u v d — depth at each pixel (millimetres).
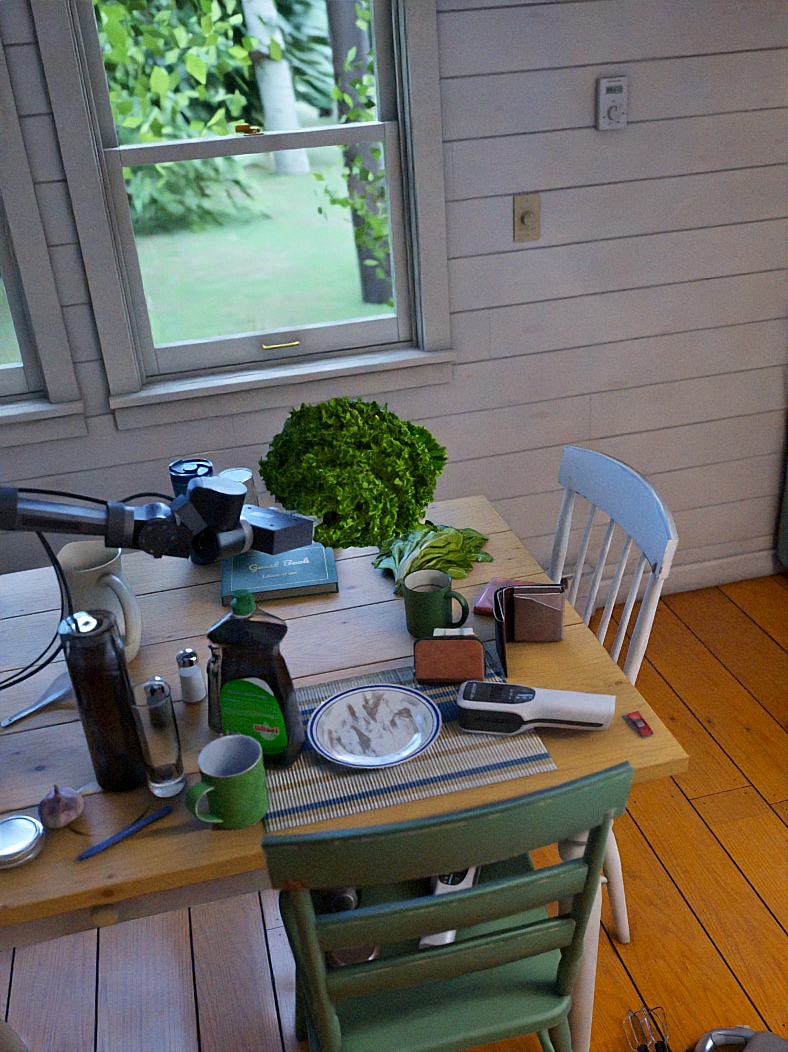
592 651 1625
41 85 2204
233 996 1989
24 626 1815
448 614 1679
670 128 2570
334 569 1877
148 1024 1946
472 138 2469
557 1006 1410
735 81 2557
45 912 1246
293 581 1847
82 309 2426
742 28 2504
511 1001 1421
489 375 2746
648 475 3006
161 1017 1958
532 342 2734
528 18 2378
